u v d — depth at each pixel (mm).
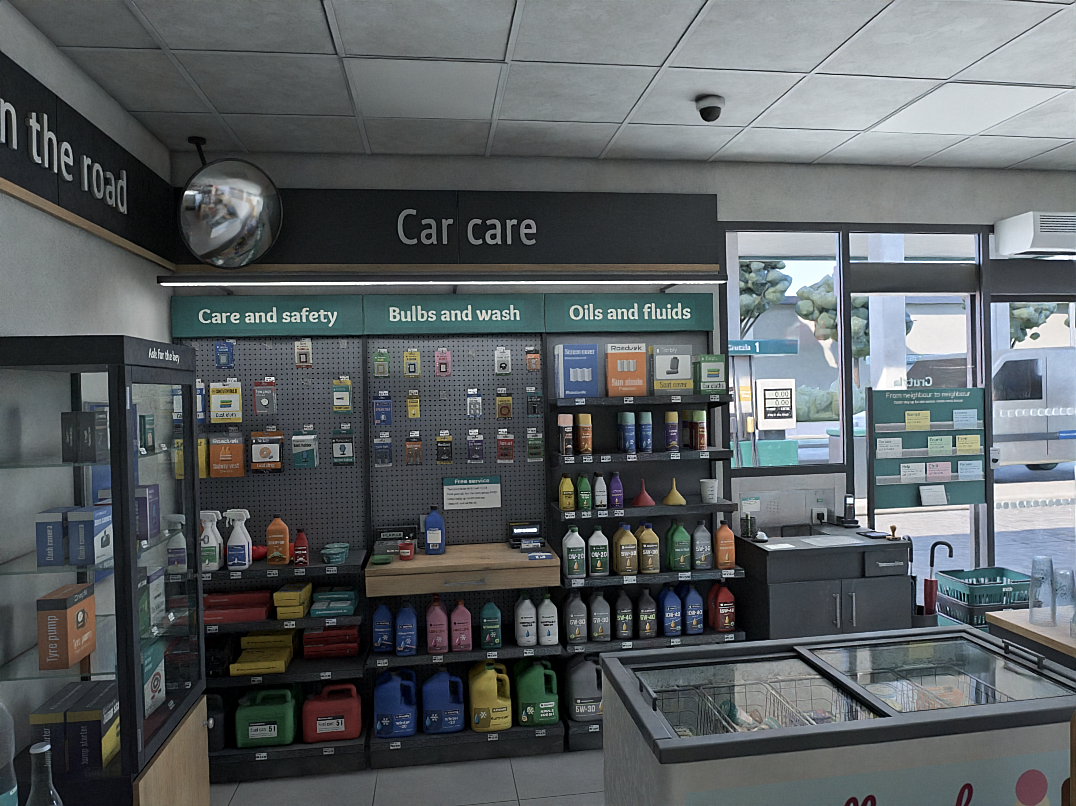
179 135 3421
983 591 3746
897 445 4093
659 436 3949
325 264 3711
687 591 3677
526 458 3850
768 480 4073
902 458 4104
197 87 2888
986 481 4170
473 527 3814
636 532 3648
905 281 4245
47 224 2441
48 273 2442
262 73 2790
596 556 3526
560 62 2762
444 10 2364
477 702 3390
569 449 3596
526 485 3851
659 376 3669
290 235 3692
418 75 2833
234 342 3641
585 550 3897
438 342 3784
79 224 2617
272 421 3672
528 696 3432
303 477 3694
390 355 3751
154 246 3346
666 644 3543
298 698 3497
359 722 3366
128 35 2463
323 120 3287
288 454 3684
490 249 3832
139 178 3187
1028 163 4166
